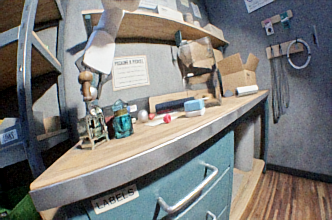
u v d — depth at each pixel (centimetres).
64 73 53.9
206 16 136.7
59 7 35.6
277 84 83.2
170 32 86.0
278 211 53.5
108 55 29.2
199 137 21.1
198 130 20.9
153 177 19.0
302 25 42.7
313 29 34.5
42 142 25.2
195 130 20.4
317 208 29.1
